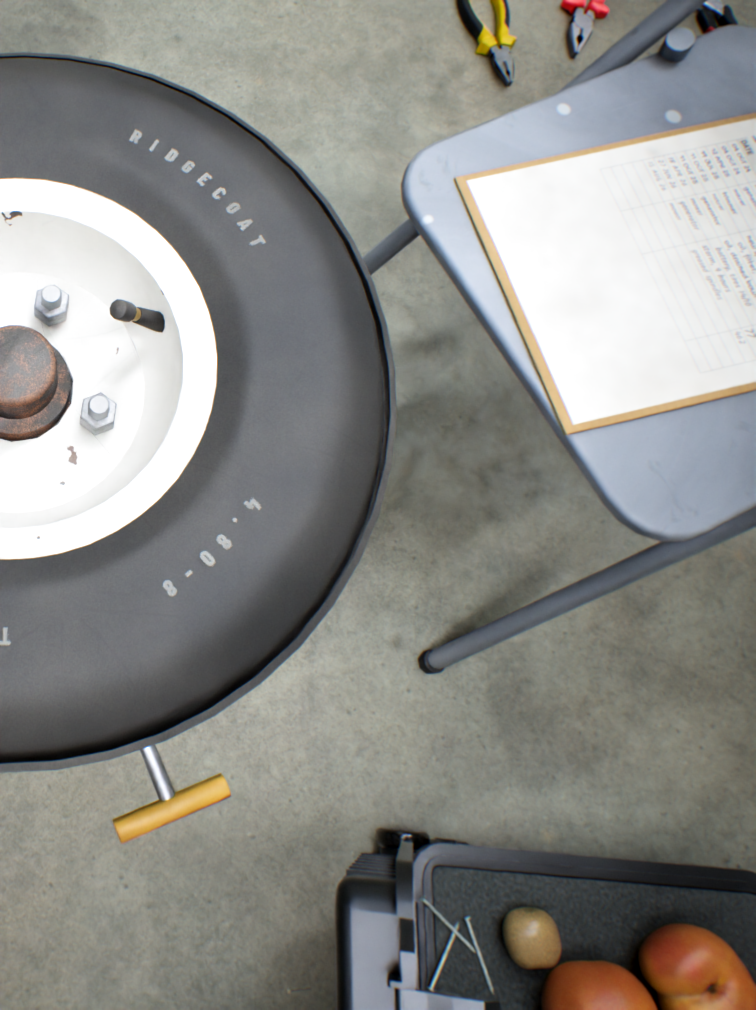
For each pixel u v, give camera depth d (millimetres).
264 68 1389
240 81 1382
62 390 552
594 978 836
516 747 1088
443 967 896
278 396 502
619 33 1405
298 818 1066
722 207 786
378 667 1118
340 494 489
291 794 1074
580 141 813
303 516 481
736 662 1117
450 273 782
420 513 1176
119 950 1026
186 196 541
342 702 1105
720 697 1104
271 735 1094
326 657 1122
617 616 1134
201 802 565
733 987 825
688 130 812
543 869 921
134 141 551
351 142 1348
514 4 1423
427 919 906
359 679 1113
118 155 551
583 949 900
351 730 1095
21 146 554
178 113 559
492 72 1384
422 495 1183
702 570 1151
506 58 1367
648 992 889
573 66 1387
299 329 514
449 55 1394
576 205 788
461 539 1165
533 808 1068
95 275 579
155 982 1016
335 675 1115
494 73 1384
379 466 528
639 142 809
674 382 737
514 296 763
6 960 1024
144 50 1401
